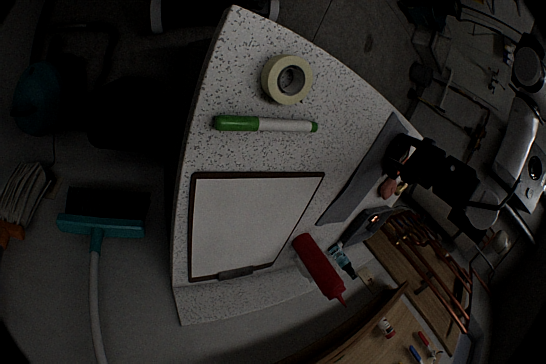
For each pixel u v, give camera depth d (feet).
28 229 0.692
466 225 0.703
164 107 3.075
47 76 0.925
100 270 1.014
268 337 1.180
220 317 1.168
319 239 1.739
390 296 1.670
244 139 0.757
